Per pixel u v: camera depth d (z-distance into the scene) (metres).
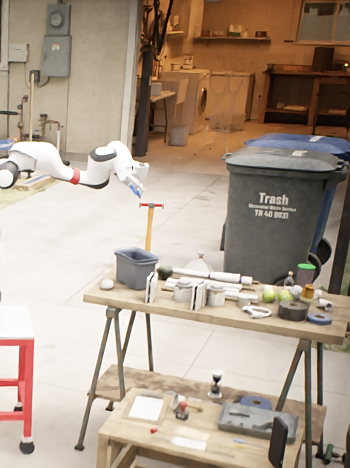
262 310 3.235
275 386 4.347
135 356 4.695
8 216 7.853
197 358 4.682
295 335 3.061
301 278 3.275
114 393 3.612
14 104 10.930
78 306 5.479
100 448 2.914
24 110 10.895
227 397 3.594
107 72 10.245
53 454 3.638
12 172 3.237
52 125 10.790
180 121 13.083
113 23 10.020
